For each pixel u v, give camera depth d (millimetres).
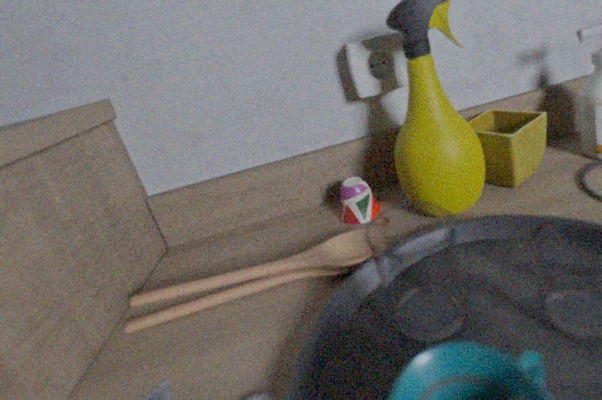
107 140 471
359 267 374
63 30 461
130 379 319
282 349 309
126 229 460
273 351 310
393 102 539
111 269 415
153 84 492
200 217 533
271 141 533
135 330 374
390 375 259
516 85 555
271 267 385
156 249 514
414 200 432
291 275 385
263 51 498
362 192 471
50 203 357
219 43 488
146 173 524
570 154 507
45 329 316
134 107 497
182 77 494
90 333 362
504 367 190
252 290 383
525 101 545
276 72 507
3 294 289
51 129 374
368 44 468
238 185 526
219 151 528
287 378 281
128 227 465
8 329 285
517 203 427
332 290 364
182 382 302
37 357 302
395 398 185
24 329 298
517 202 429
